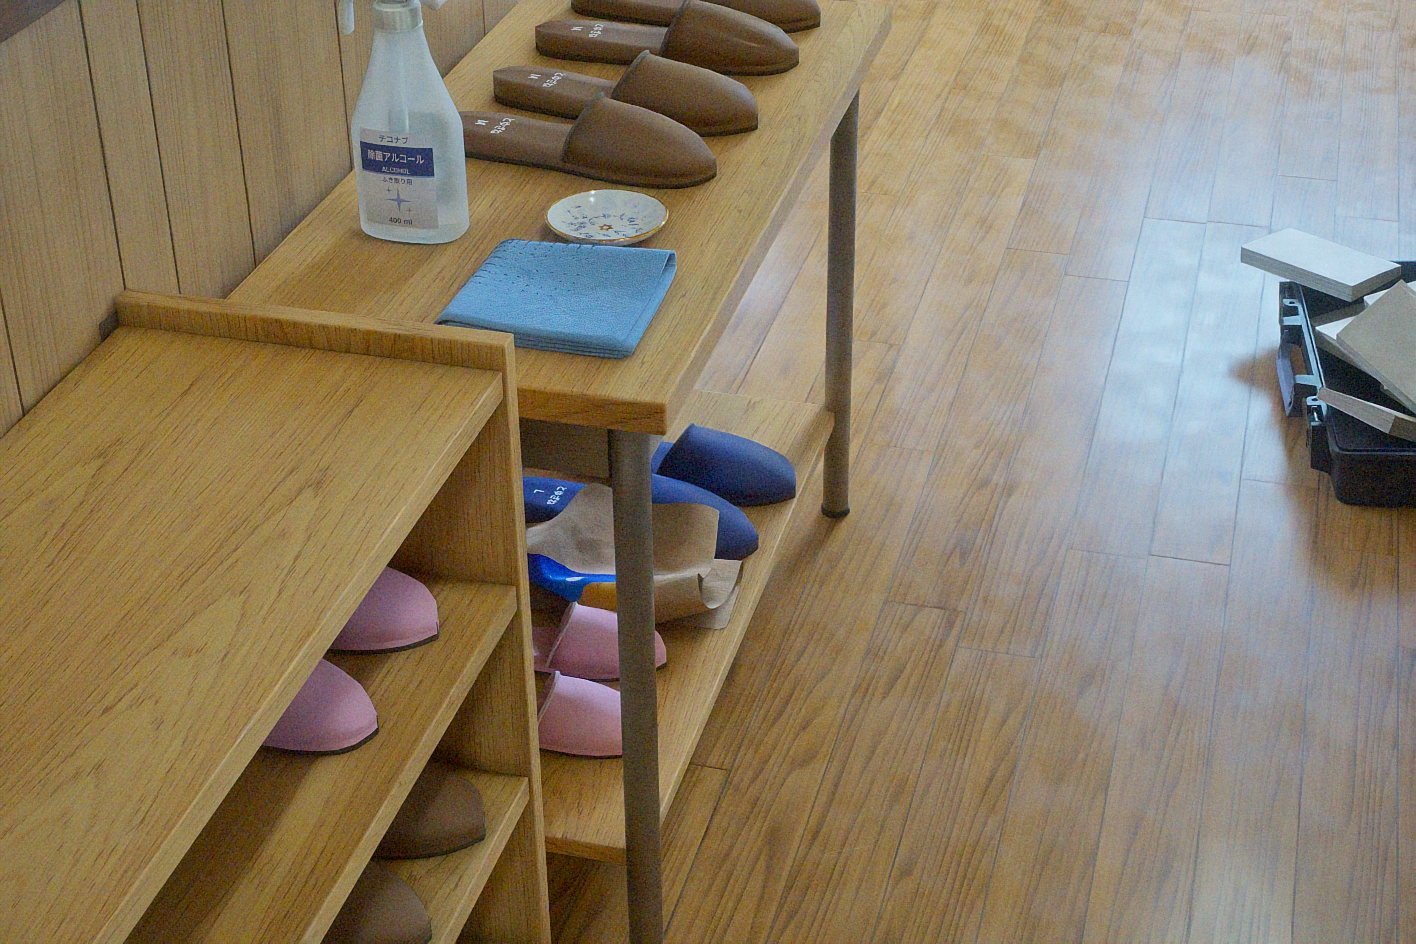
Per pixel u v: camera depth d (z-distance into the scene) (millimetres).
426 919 1571
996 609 2408
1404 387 2581
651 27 2197
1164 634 2365
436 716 1506
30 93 1465
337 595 1312
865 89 3700
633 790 1814
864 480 2638
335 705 1464
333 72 1931
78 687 1237
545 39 2165
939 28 3944
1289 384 2758
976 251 3167
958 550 2508
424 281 1756
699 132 1995
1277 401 2790
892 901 2016
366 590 1349
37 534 1372
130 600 1310
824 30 2230
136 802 1152
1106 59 3806
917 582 2454
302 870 1374
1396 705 2256
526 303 1691
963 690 2285
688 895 2026
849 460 2679
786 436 2452
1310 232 3209
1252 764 2177
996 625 2383
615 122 1909
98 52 1543
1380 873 2041
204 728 1205
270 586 1321
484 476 1597
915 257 3153
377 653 1567
